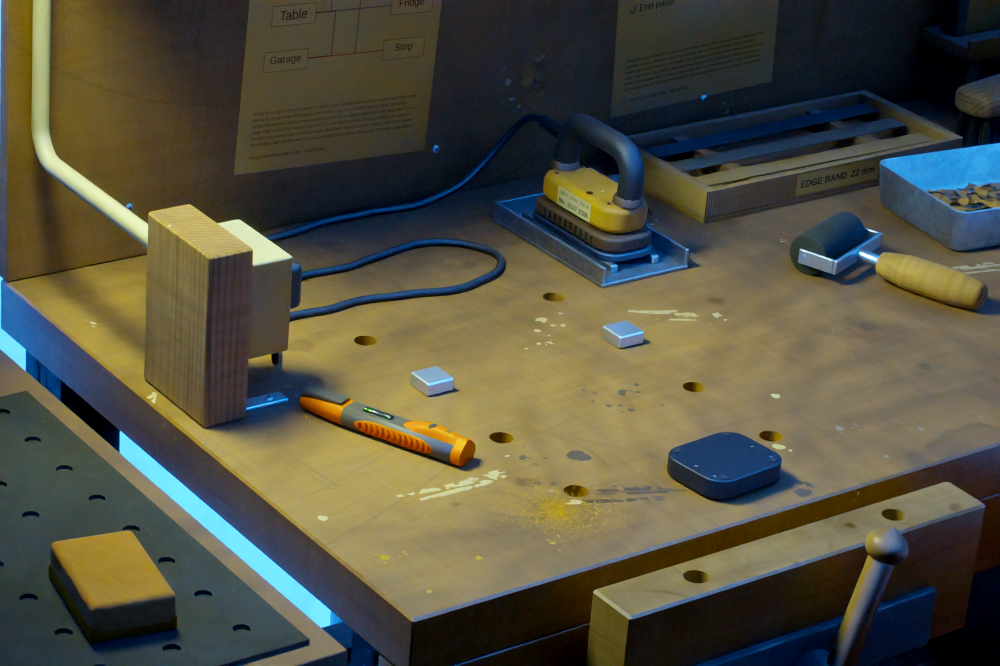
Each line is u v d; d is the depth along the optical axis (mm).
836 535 2179
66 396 2478
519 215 2651
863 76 3015
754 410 2364
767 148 2836
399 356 2405
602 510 2187
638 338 2458
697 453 2247
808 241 2614
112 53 2449
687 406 2361
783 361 2454
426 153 2701
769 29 2905
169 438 2276
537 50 2733
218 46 2512
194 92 2516
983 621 2756
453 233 2651
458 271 2574
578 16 2747
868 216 2768
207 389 2243
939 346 2507
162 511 2172
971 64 3023
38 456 2236
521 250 2628
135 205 2525
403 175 2695
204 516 3224
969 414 2388
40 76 2393
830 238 2622
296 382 2345
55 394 2484
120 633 1999
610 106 2817
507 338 2453
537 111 2763
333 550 2099
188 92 2512
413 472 2219
